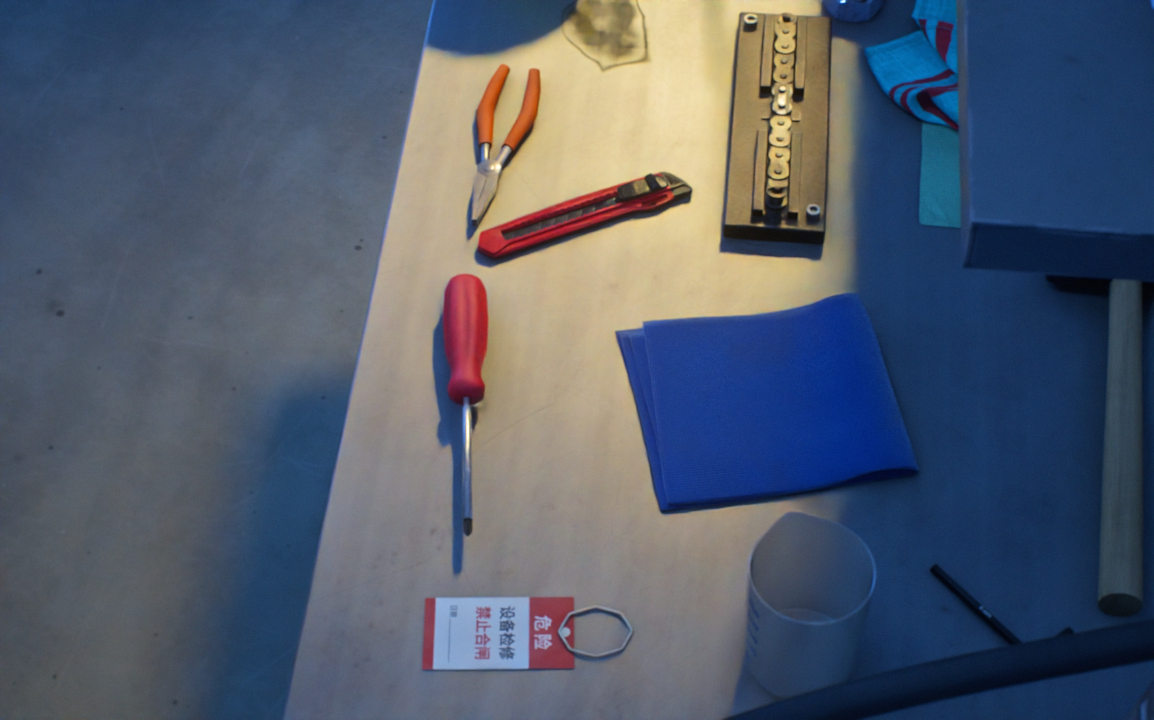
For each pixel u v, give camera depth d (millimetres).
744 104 1547
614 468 1360
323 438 2403
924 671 811
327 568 1314
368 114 2727
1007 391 1397
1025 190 893
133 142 2699
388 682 1263
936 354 1417
